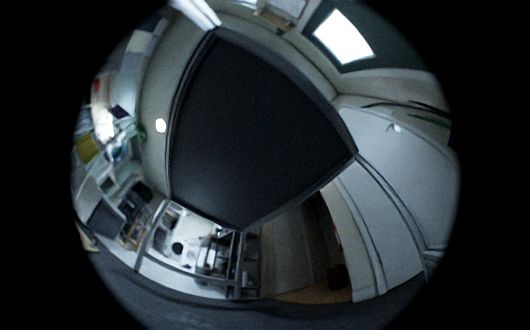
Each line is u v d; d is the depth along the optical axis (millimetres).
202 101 358
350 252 460
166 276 471
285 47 977
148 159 2360
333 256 1824
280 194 736
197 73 270
